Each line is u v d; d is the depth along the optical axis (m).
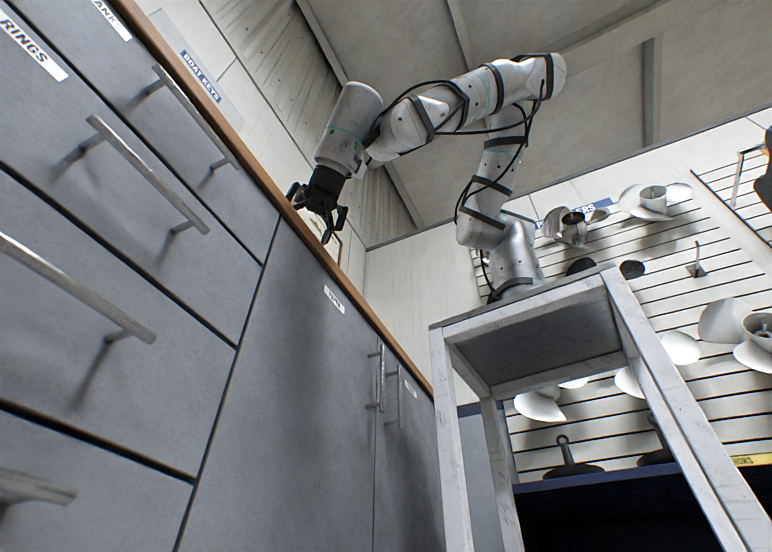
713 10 3.438
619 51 3.158
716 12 3.449
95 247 0.411
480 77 0.878
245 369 0.560
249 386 0.557
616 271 0.718
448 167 4.248
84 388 0.362
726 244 1.755
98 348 0.383
